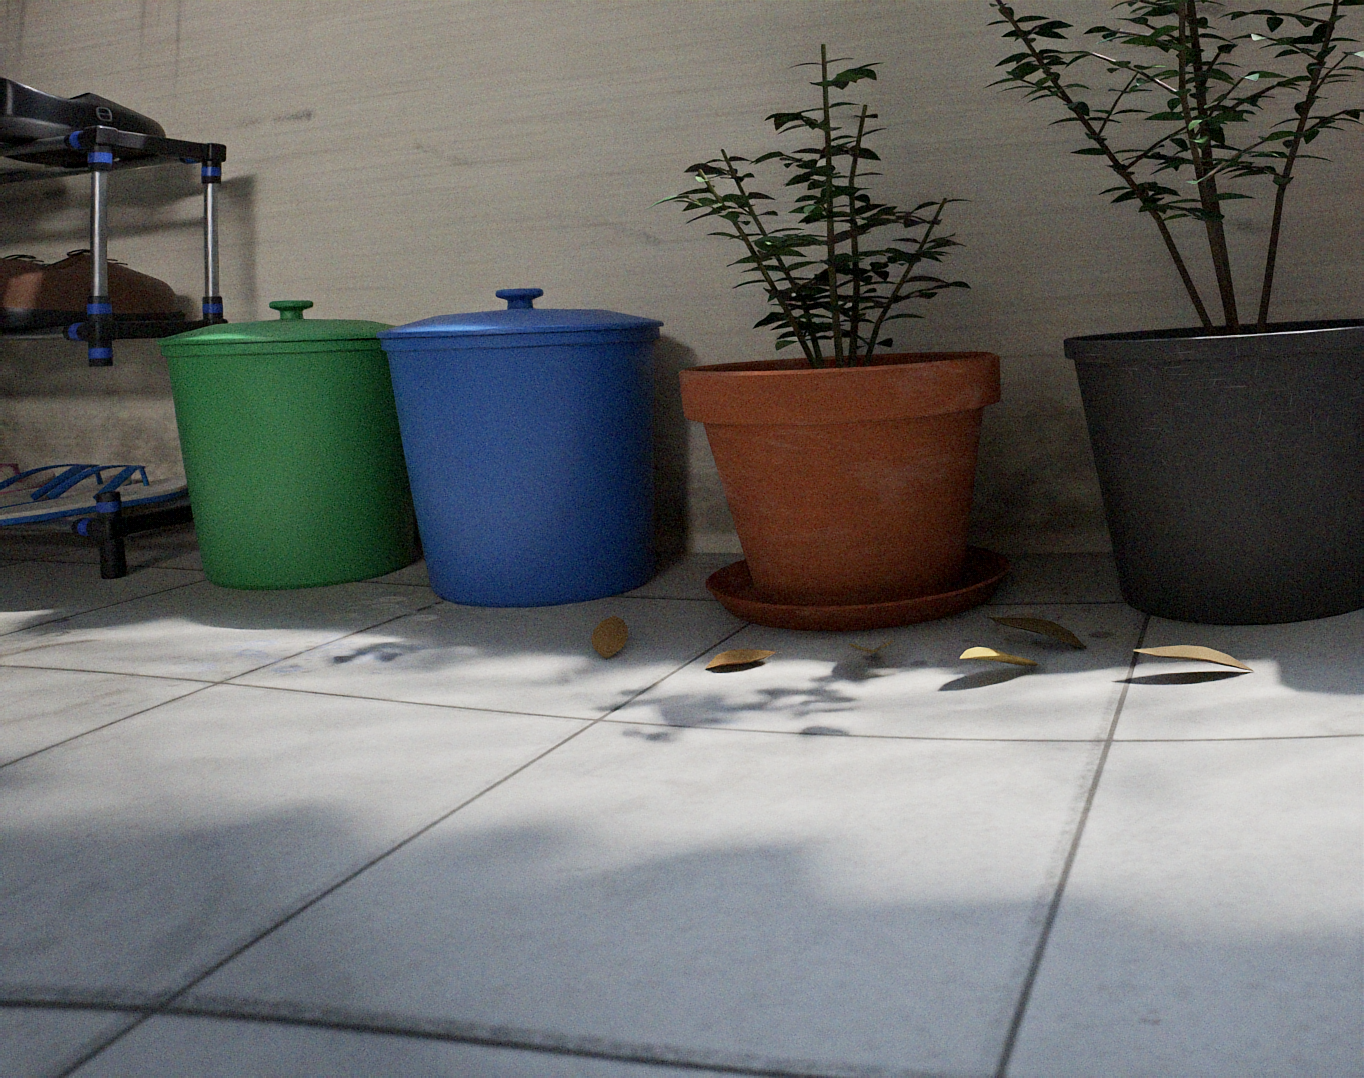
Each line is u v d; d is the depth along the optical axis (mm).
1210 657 697
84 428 1313
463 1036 325
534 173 1219
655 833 481
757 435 860
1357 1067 295
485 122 1236
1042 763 561
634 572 985
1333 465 798
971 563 1012
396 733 605
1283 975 346
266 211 1283
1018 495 1101
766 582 887
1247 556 794
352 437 1017
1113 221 1108
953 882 431
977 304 1124
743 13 1192
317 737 594
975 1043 318
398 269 1241
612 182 1201
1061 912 401
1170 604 823
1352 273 1066
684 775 553
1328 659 702
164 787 519
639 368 1014
